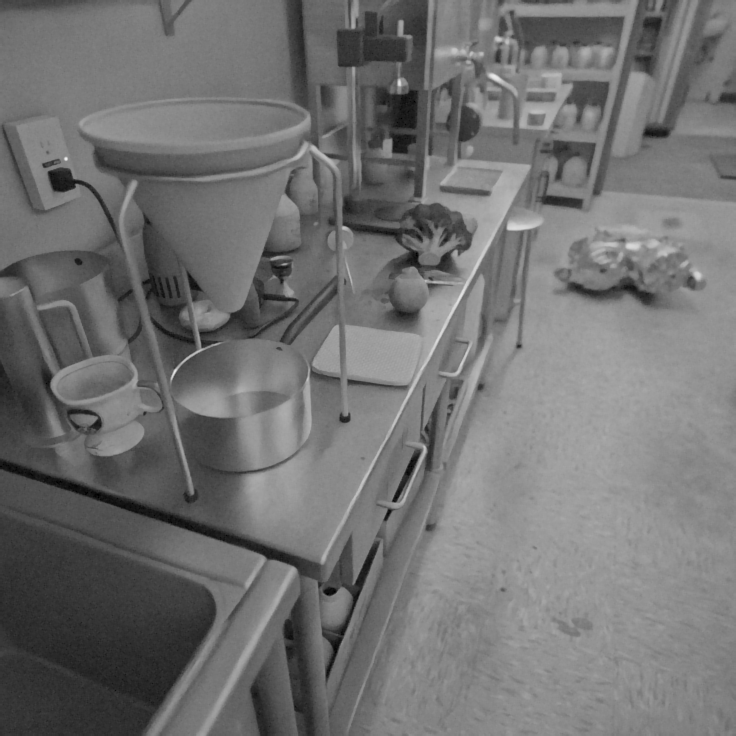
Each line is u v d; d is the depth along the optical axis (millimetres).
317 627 744
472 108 1975
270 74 1406
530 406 2163
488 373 2345
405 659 1367
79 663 759
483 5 2147
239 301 626
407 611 1468
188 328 956
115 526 581
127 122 574
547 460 1922
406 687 1315
